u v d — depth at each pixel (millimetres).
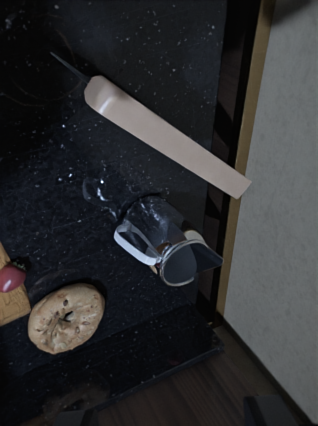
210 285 629
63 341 499
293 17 393
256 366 604
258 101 457
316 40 377
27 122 372
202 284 651
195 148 321
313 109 397
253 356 605
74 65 366
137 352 556
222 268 584
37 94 364
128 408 511
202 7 395
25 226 425
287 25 400
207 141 480
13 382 524
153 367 539
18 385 520
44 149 392
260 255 525
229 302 623
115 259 507
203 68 428
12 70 346
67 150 403
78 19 349
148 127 292
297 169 433
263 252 518
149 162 456
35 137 382
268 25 414
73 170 417
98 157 423
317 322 470
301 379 523
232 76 462
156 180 474
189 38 404
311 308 472
